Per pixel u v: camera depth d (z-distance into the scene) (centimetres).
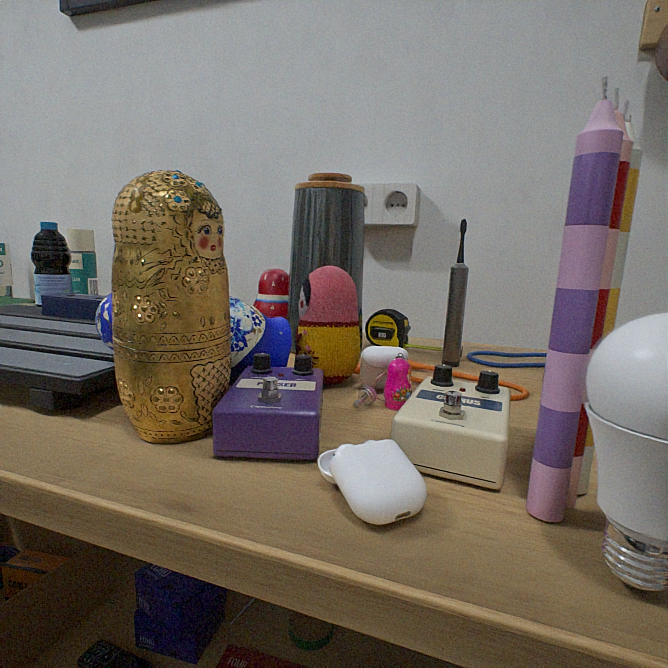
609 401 15.9
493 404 29.3
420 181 71.3
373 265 76.2
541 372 53.2
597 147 18.7
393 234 74.1
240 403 27.4
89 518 22.7
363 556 18.9
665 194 60.6
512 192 67.0
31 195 100.4
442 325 73.8
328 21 72.1
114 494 23.1
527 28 62.9
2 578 86.2
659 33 57.0
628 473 16.0
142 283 25.7
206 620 74.7
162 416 28.0
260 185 80.9
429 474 26.7
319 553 19.0
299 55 74.6
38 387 32.8
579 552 20.0
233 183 82.7
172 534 20.9
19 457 26.6
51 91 93.6
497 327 70.9
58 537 91.4
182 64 82.2
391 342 62.1
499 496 24.5
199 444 29.5
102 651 72.3
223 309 29.0
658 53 55.8
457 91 67.3
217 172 83.4
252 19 76.3
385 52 69.9
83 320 56.5
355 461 22.0
